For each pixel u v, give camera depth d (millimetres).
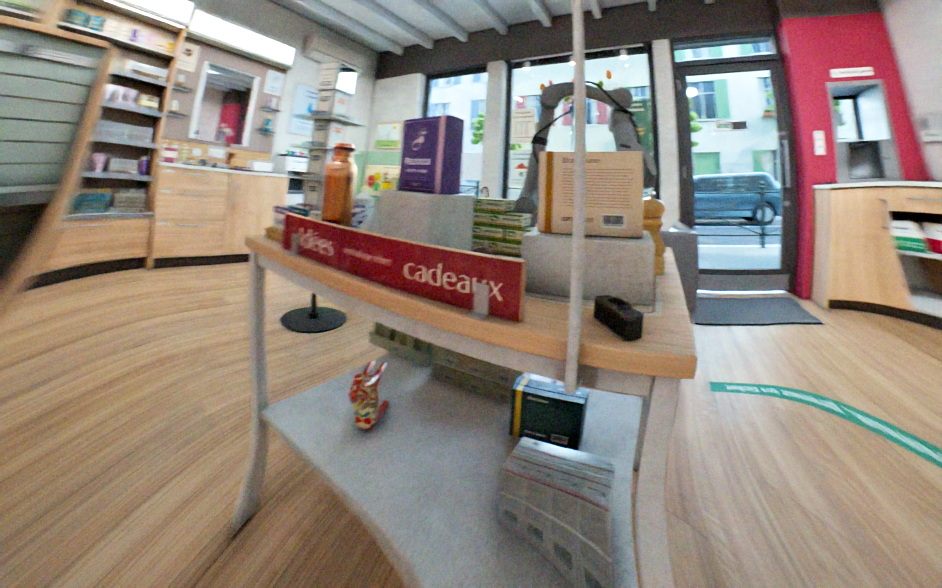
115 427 755
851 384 978
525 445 500
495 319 396
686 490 638
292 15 3557
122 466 674
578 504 369
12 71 747
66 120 808
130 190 1993
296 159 3256
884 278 1467
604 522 349
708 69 2757
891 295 1440
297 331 1519
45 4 1665
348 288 506
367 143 4568
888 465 748
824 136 2032
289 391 996
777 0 2377
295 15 3594
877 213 1551
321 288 565
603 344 324
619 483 478
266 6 3252
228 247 2394
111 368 938
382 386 831
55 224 640
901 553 617
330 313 1818
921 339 1291
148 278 1674
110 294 1404
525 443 506
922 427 869
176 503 603
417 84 4344
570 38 3457
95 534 590
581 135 365
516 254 767
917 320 1423
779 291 2125
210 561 531
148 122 2162
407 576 361
